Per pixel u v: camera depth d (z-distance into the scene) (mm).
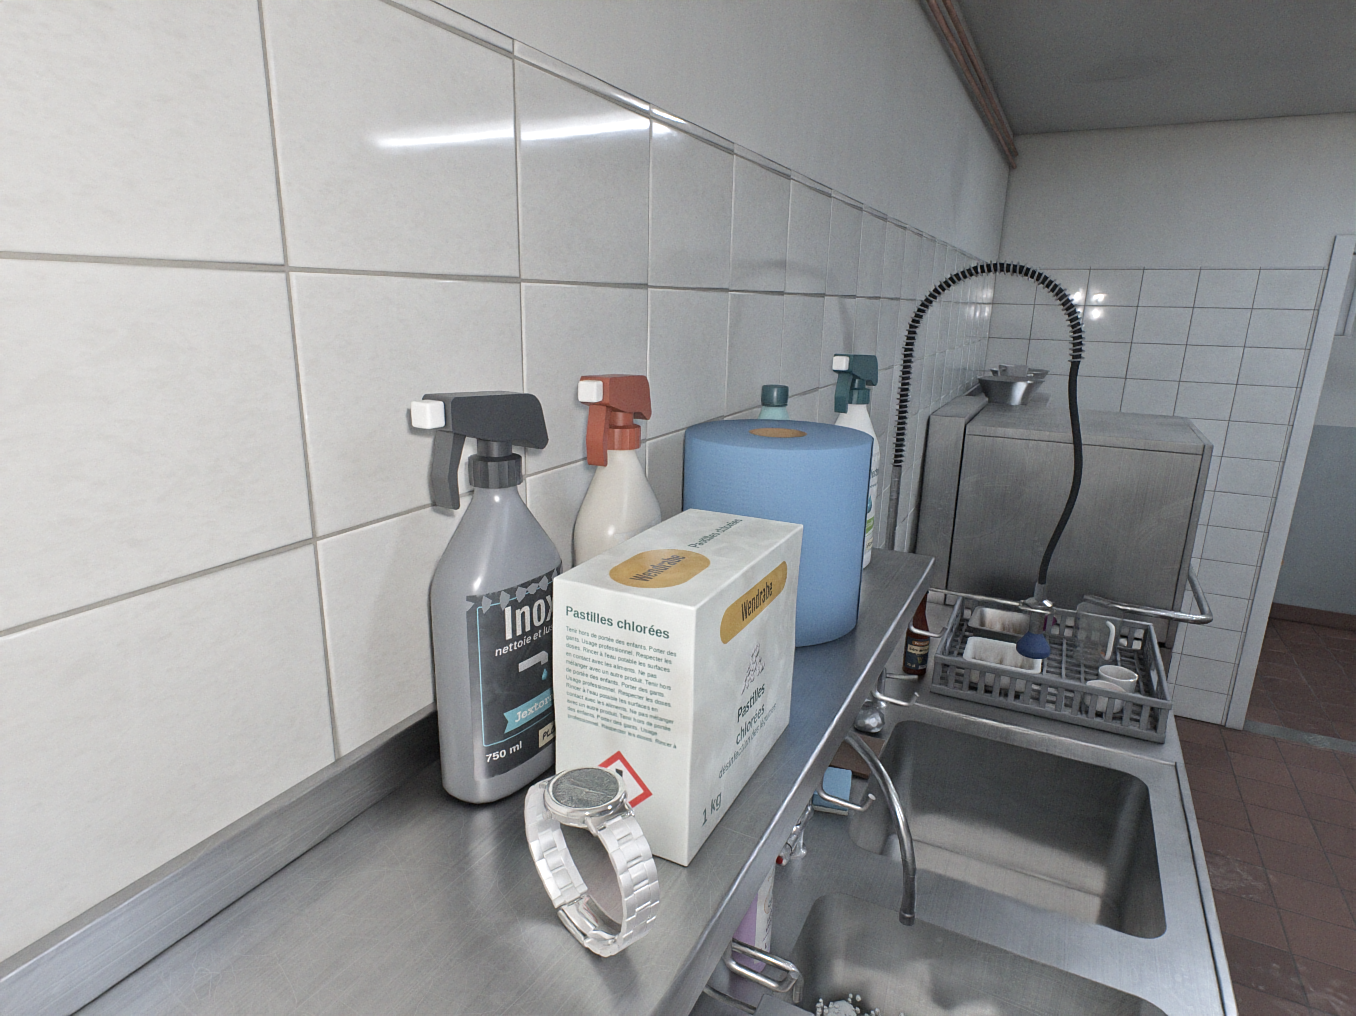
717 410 966
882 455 1884
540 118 593
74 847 367
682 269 833
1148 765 1653
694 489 778
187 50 363
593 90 652
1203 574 3490
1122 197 3318
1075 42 2228
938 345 2404
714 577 468
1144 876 1460
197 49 367
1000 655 2041
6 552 327
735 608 476
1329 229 3040
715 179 874
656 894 378
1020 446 2311
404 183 487
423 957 399
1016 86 2685
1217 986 1115
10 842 343
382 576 514
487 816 508
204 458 397
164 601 389
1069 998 1143
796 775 558
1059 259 3472
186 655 402
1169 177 3230
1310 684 4007
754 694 532
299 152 421
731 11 853
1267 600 3393
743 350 1014
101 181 339
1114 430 2307
